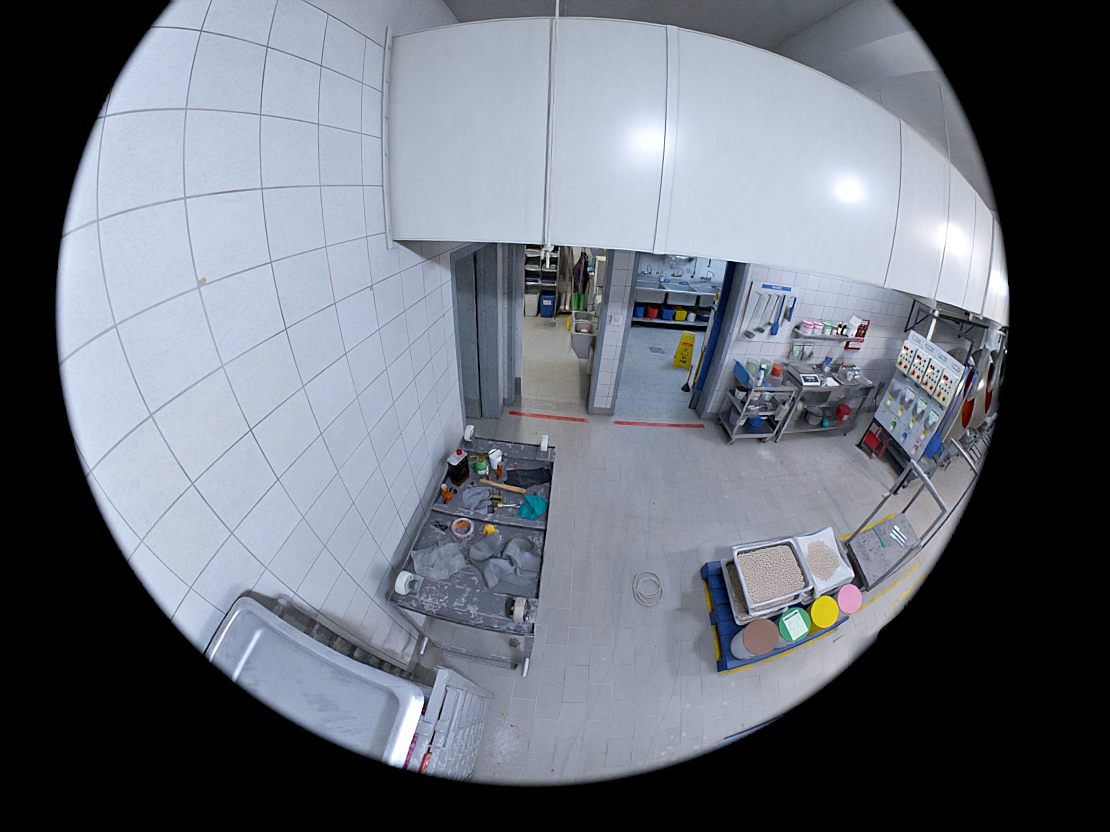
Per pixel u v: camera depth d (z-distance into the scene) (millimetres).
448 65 848
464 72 854
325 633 541
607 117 862
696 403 3698
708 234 949
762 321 2962
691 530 2116
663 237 971
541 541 1268
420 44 825
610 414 3649
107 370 184
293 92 524
